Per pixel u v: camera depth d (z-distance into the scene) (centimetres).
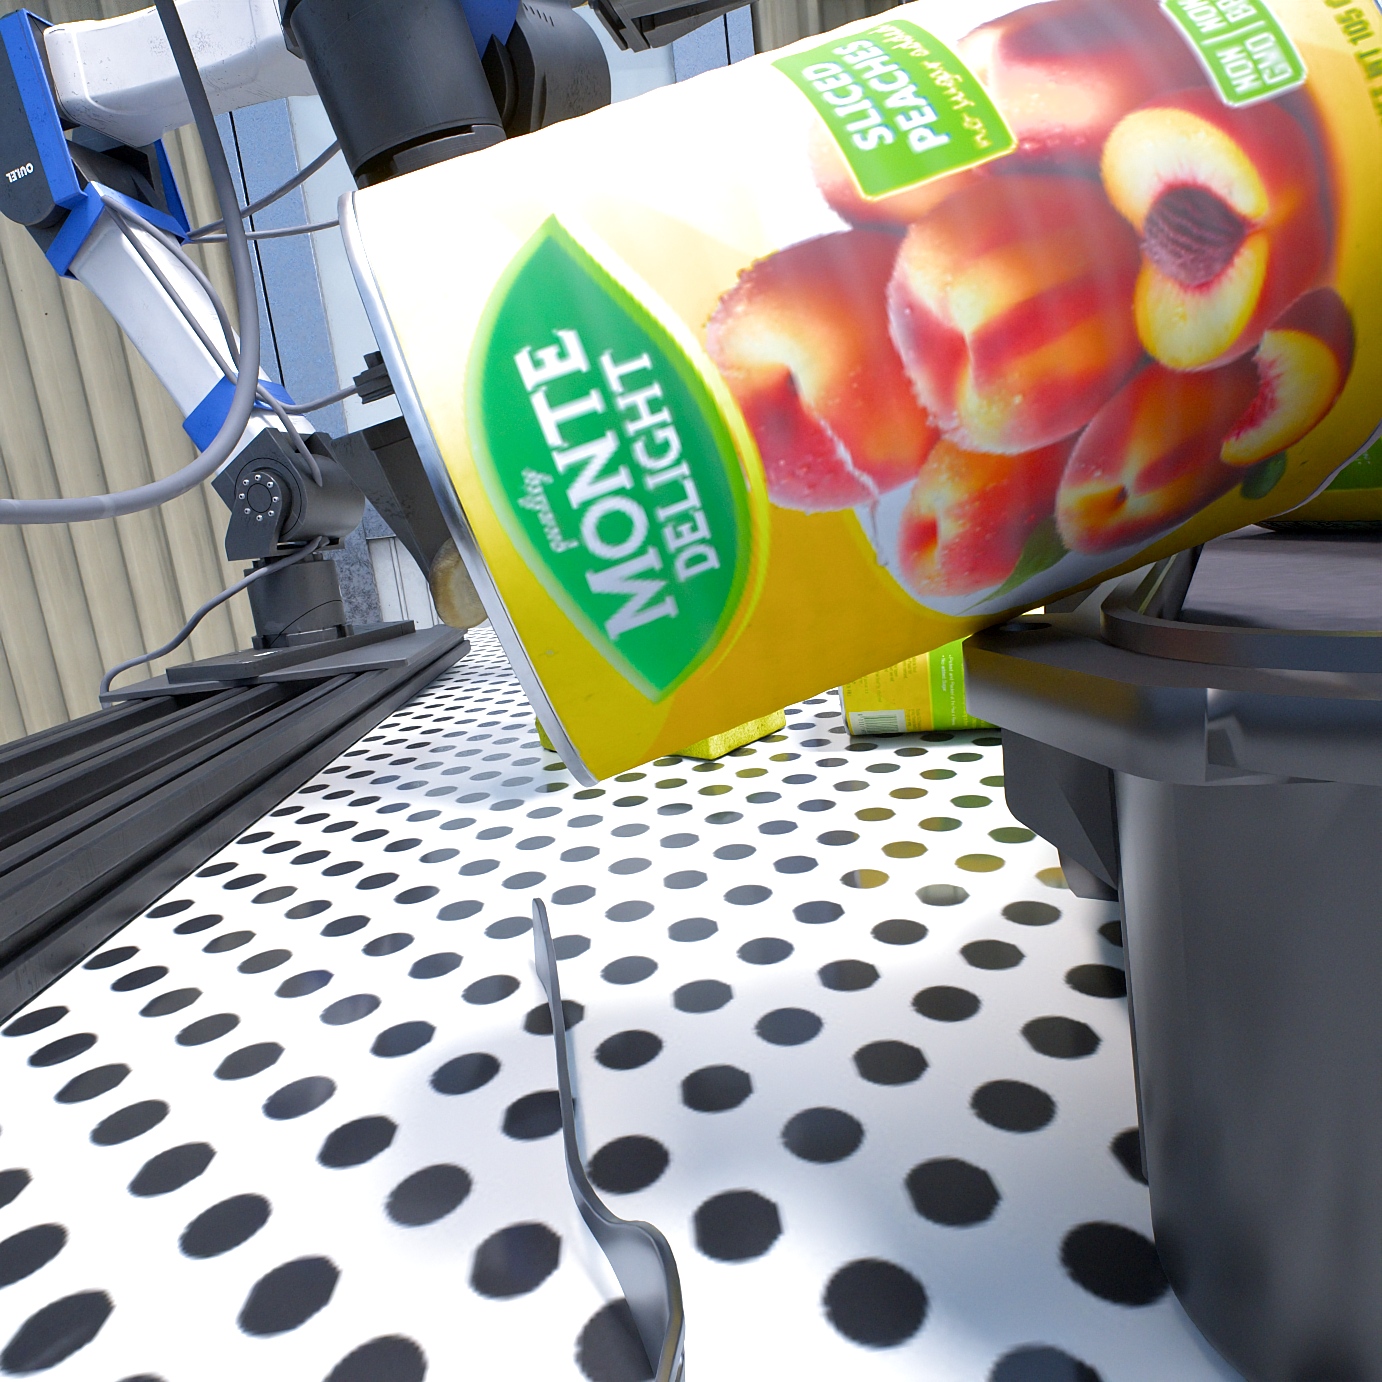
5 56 57.9
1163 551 11.1
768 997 19.6
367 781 42.3
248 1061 19.5
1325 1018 8.2
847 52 8.9
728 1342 11.6
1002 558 9.7
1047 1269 12.1
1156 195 8.3
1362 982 8.0
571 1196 14.4
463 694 63.4
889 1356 11.2
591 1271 12.9
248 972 23.8
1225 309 8.7
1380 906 7.7
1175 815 9.1
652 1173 14.7
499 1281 13.0
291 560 62.9
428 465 7.8
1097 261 8.3
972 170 8.2
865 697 36.9
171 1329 12.8
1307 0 8.5
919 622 10.1
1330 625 11.3
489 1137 16.1
